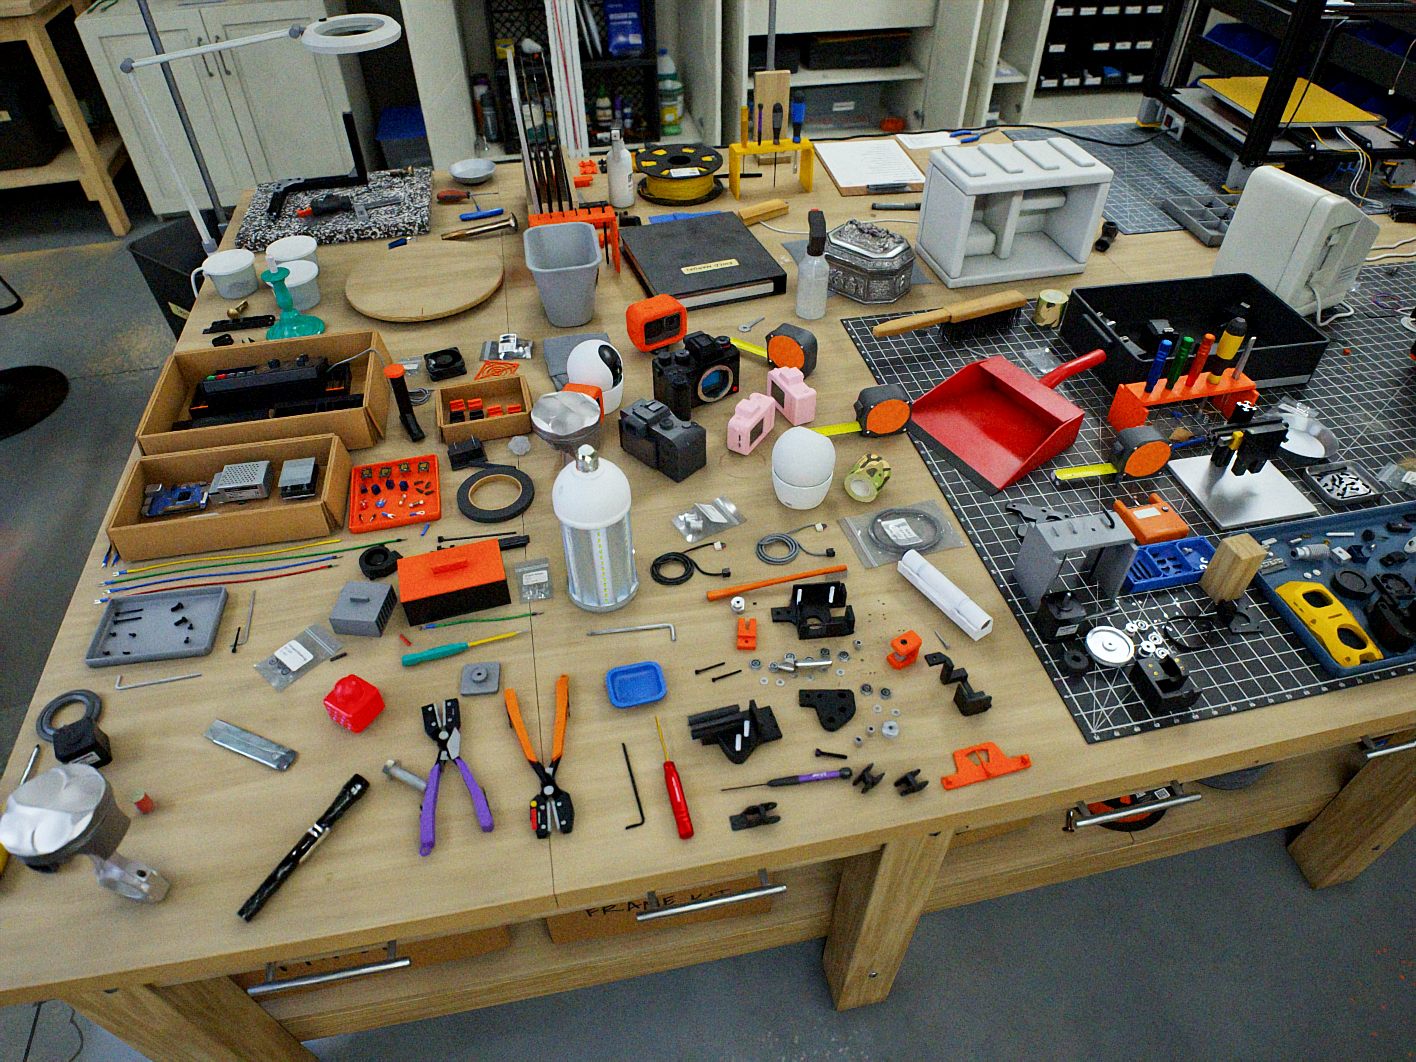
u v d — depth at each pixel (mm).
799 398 1370
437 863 891
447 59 3268
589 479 1011
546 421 1136
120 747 985
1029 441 1369
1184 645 1077
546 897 870
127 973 813
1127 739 992
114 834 762
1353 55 2908
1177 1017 1463
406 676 1059
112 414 2696
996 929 1577
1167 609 1127
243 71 3354
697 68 3752
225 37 3260
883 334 1496
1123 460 1274
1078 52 4478
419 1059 1424
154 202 3603
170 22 3187
